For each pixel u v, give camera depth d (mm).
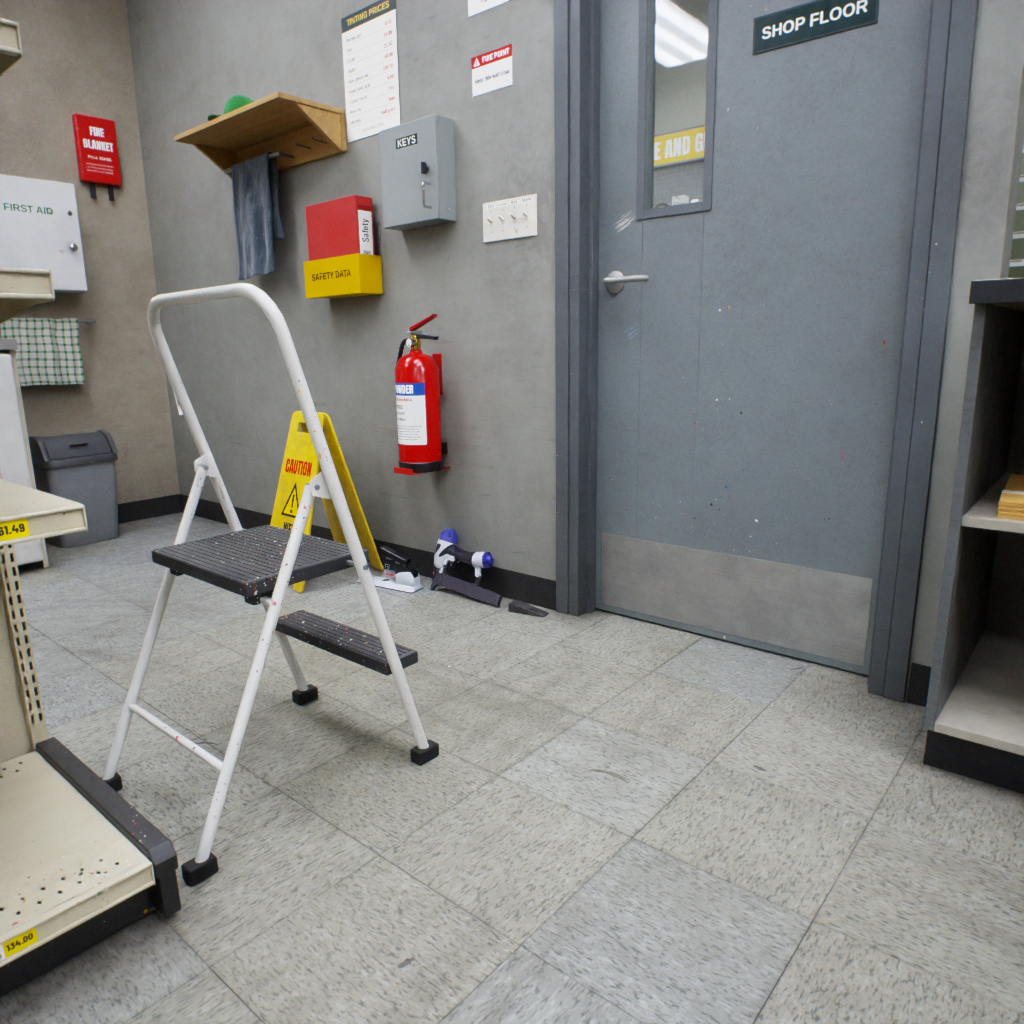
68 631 2248
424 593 2547
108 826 1115
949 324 1515
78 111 3305
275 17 2716
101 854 1051
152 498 3809
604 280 2033
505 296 2258
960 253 1479
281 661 2005
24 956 954
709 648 2038
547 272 2141
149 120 3437
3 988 938
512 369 2293
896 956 993
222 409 3474
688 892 1125
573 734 1599
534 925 1067
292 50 2688
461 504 2548
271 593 1250
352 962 1005
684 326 1978
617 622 2245
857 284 1683
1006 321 1409
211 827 1172
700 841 1242
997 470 1596
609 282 2024
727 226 1853
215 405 3510
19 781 1236
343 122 2570
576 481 2205
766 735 1577
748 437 1920
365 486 2875
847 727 1601
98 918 1024
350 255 2530
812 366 1782
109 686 1867
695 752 1517
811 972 972
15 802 1177
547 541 2329
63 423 3441
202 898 1129
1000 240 1432
